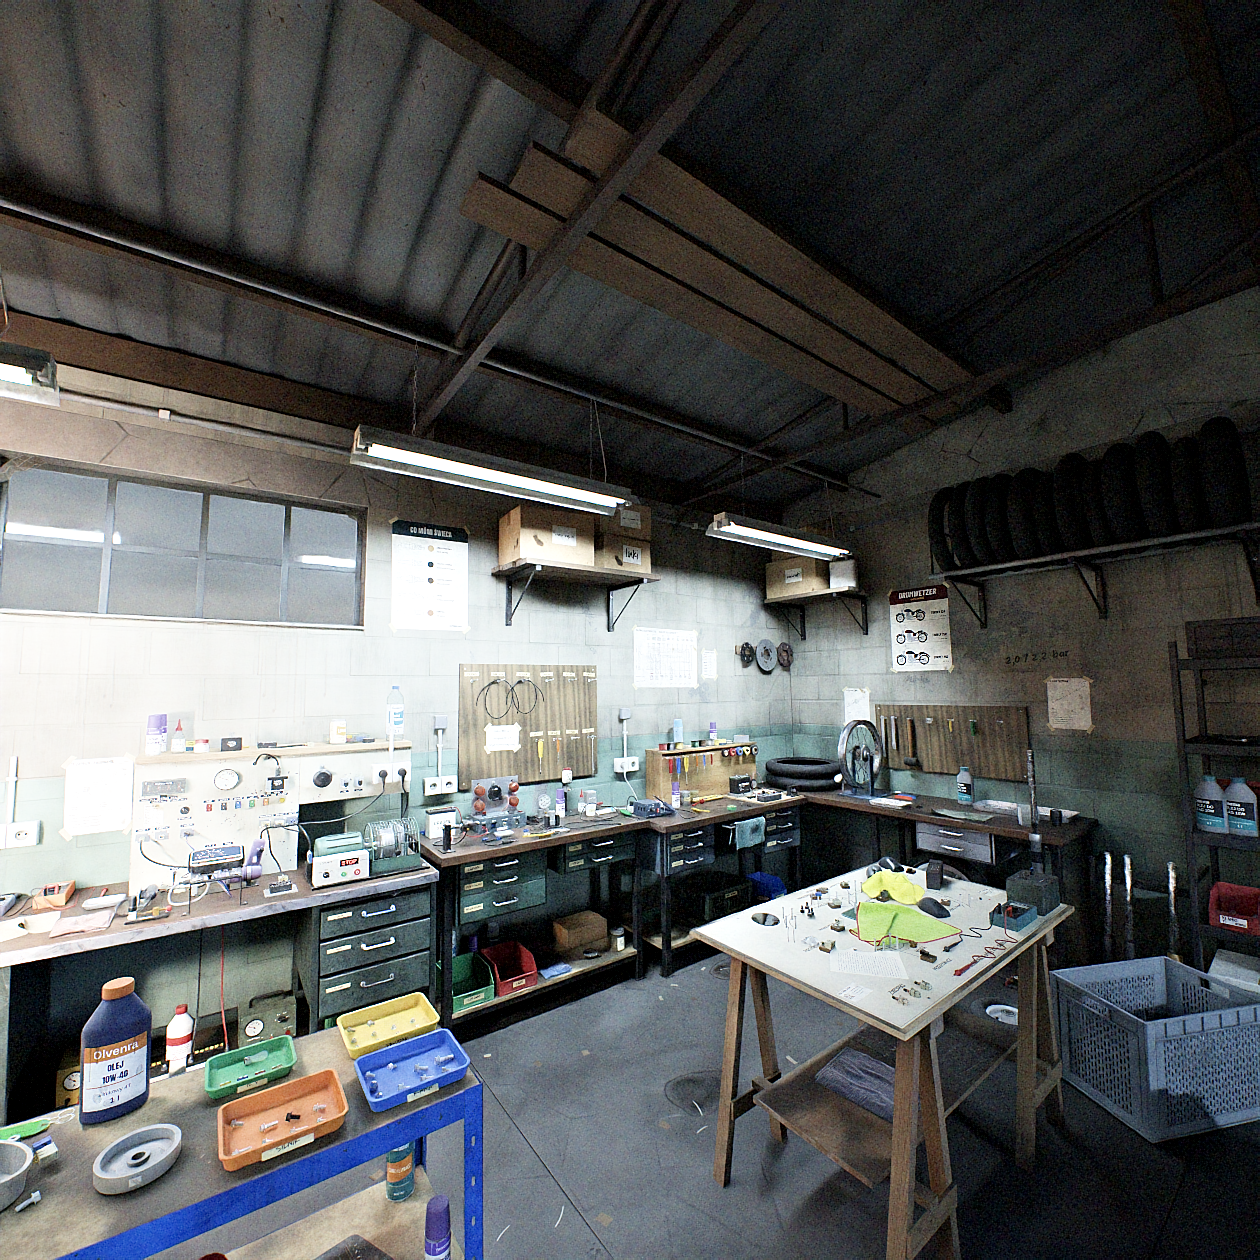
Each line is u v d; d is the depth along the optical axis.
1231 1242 1.541
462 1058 1.159
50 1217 0.804
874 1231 1.637
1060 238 2.508
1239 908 2.384
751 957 1.732
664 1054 2.491
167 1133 0.949
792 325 2.220
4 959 1.631
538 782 3.425
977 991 2.942
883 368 2.529
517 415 3.389
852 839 4.377
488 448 3.441
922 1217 1.410
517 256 2.307
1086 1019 2.165
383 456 2.193
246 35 1.534
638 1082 2.312
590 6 1.556
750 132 1.936
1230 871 2.715
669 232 1.751
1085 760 3.218
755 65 1.722
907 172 2.112
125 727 2.323
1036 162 2.112
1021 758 3.466
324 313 2.329
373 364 2.859
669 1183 1.824
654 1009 2.848
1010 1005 2.604
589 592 3.756
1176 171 2.201
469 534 3.294
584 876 3.557
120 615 2.327
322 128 1.790
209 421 2.561
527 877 2.792
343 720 2.630
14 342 2.226
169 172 1.858
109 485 2.436
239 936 2.492
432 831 2.871
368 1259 1.135
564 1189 1.805
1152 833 2.964
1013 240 2.499
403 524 3.072
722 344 2.947
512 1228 1.669
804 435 3.918
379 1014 1.341
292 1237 1.184
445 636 3.162
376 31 1.541
